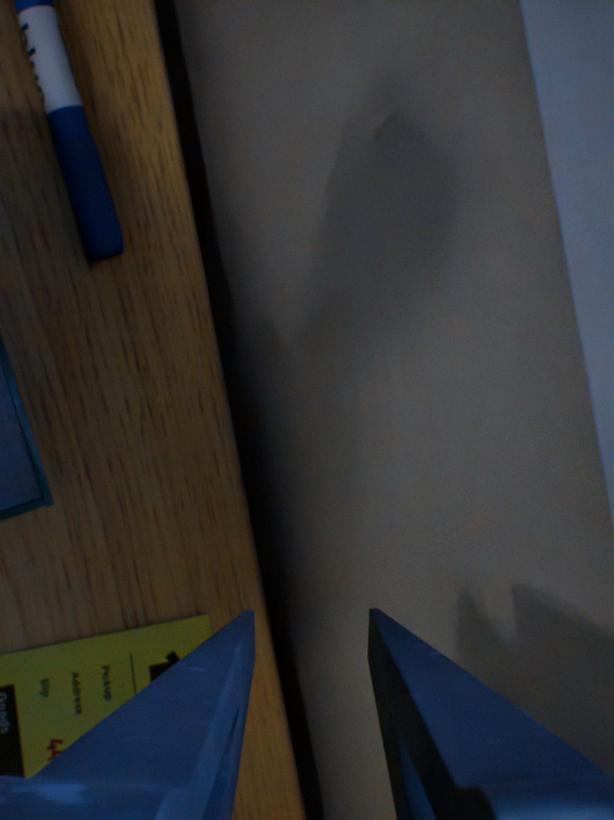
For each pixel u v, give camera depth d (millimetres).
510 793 101
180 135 453
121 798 100
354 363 332
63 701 377
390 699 151
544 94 203
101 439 389
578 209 200
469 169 253
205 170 431
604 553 231
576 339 227
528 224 235
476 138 248
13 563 374
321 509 380
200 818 123
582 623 243
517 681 275
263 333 403
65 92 375
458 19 246
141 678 389
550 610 255
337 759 411
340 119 311
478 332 262
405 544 322
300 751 452
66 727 377
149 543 395
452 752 121
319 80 319
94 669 382
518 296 244
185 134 447
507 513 265
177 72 442
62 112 375
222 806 141
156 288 402
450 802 116
